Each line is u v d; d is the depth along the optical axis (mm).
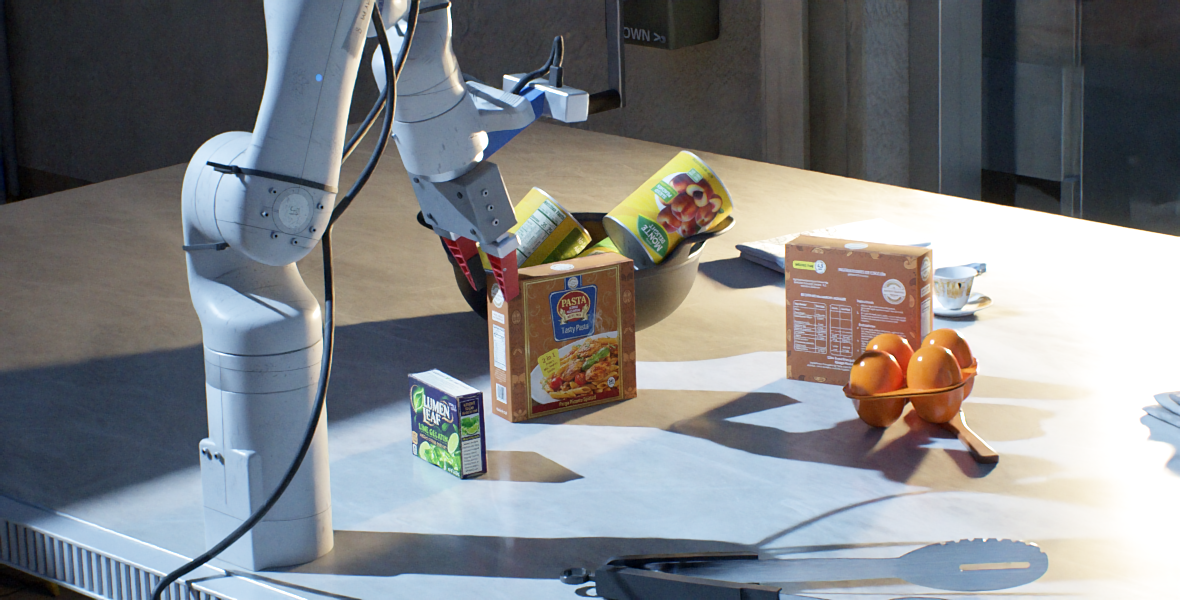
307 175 2378
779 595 2297
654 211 2987
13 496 2644
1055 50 4037
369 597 2387
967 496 2569
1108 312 3078
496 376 2804
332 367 2976
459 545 2492
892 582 2385
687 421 2783
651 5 4059
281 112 2363
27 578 5076
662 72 4208
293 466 2330
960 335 2765
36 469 2708
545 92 2738
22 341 3093
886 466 2648
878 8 3976
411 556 2471
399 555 2474
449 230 2736
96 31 5029
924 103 4037
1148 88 4158
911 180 4078
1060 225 3411
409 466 2685
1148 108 4166
